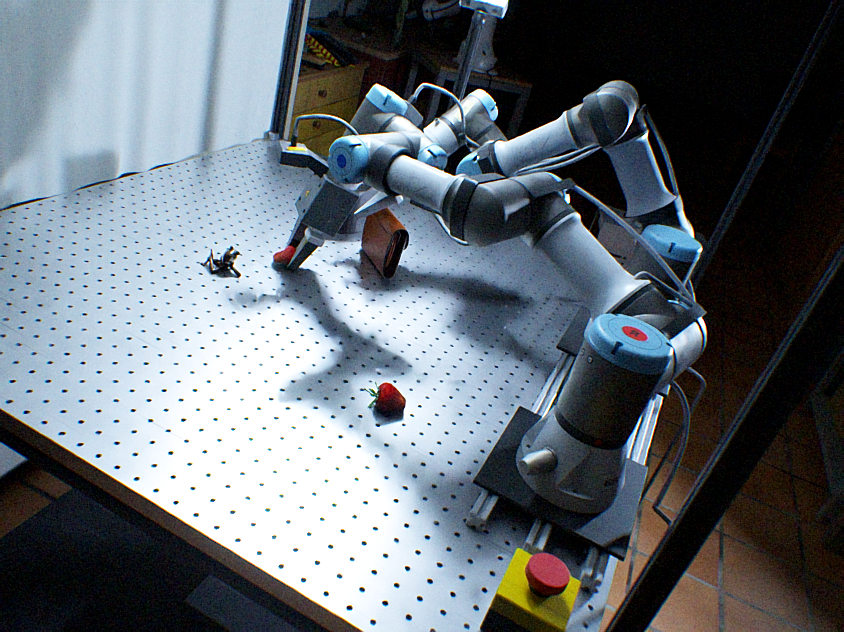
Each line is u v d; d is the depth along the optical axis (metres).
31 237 1.065
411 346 1.069
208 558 0.729
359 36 3.266
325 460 0.816
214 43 1.405
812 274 3.712
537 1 7.242
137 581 1.351
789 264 4.256
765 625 1.968
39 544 1.366
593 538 0.778
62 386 0.813
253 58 1.527
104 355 0.877
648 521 2.215
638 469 0.904
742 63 8.685
